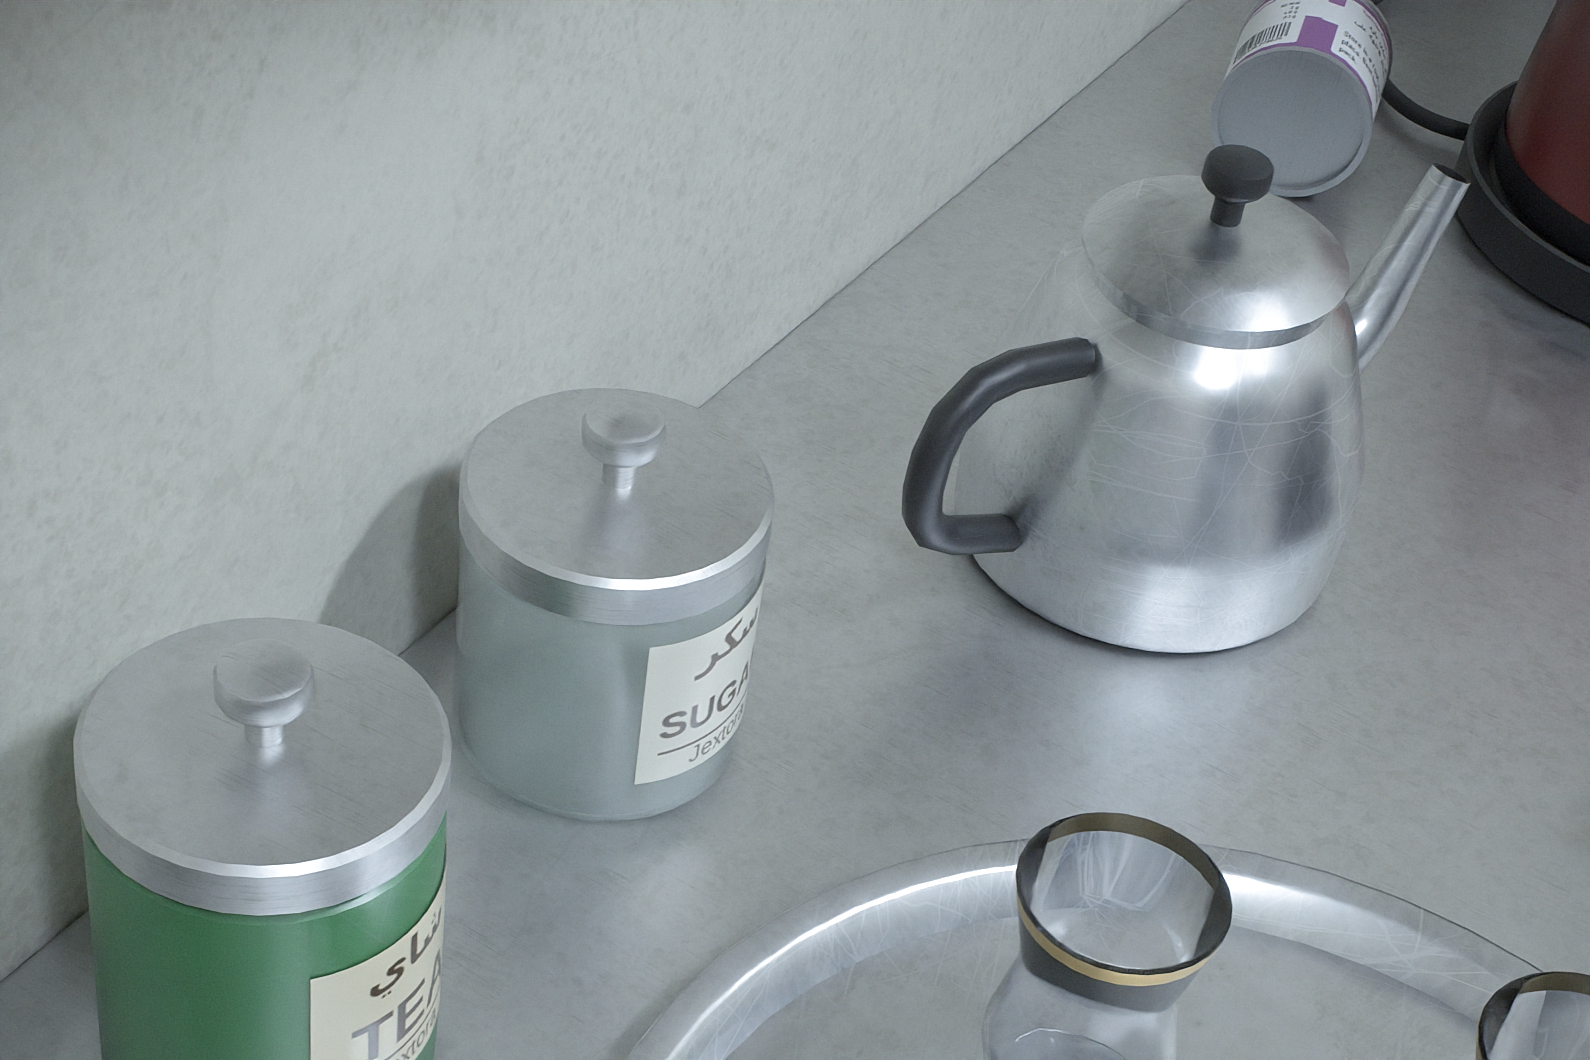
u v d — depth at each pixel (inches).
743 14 34.61
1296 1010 31.66
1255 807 34.20
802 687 34.80
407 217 30.07
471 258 31.64
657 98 33.69
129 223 25.98
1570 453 40.24
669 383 37.75
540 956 31.12
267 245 28.06
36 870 29.80
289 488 30.57
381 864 25.95
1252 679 35.91
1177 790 34.26
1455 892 33.55
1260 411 33.87
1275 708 35.56
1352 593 37.39
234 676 25.75
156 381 27.50
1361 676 36.20
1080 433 34.40
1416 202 36.90
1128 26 46.81
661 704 31.36
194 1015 26.84
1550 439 40.43
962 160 43.18
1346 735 35.34
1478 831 34.36
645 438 30.33
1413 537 38.42
